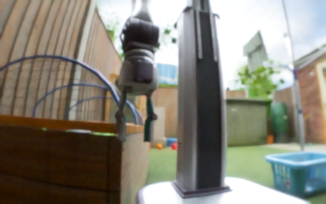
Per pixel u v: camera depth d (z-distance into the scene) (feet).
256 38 5.544
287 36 6.130
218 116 1.622
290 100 14.206
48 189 1.152
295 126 13.290
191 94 1.611
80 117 4.881
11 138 1.214
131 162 1.736
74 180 1.186
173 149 11.503
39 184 1.154
